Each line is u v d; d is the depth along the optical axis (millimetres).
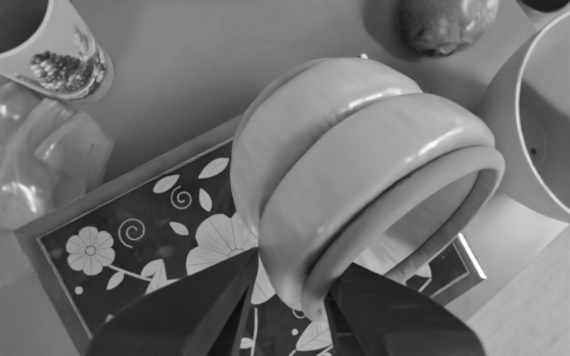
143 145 340
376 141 101
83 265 238
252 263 130
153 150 341
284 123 119
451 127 104
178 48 351
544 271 1249
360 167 98
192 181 251
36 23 297
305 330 253
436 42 350
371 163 98
